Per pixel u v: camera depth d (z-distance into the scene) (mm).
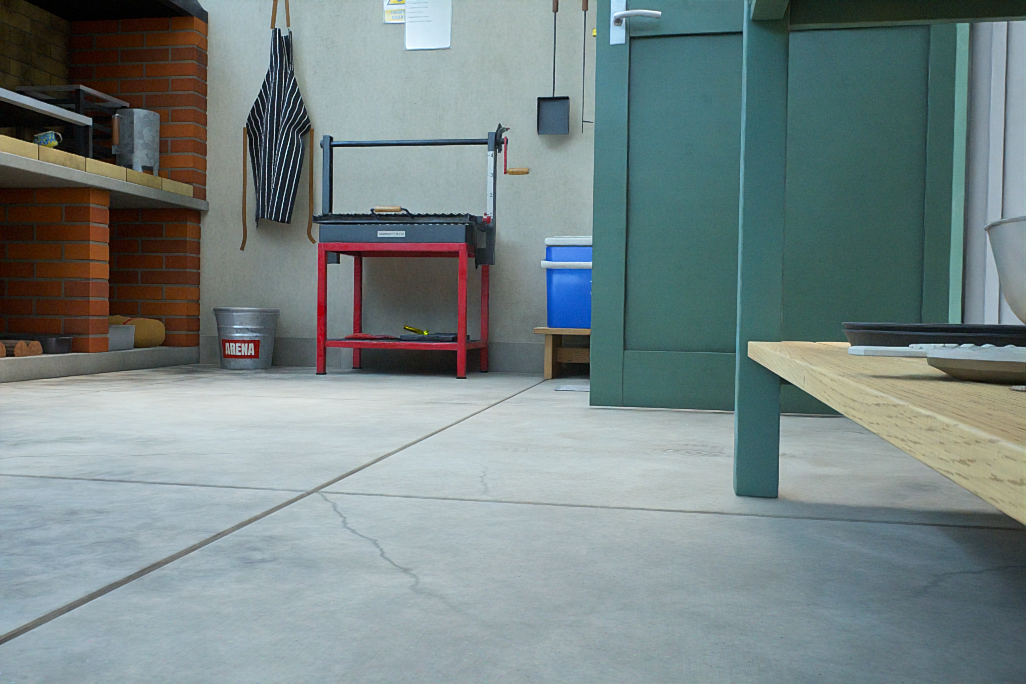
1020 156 2322
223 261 4235
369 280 4112
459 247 3532
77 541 1011
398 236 3576
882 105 2353
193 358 4206
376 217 3616
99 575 885
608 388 2502
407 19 4046
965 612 816
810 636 748
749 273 1315
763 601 838
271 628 746
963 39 2294
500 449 1741
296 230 4168
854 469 1578
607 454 1701
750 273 1314
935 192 2316
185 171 4125
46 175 3159
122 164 3964
